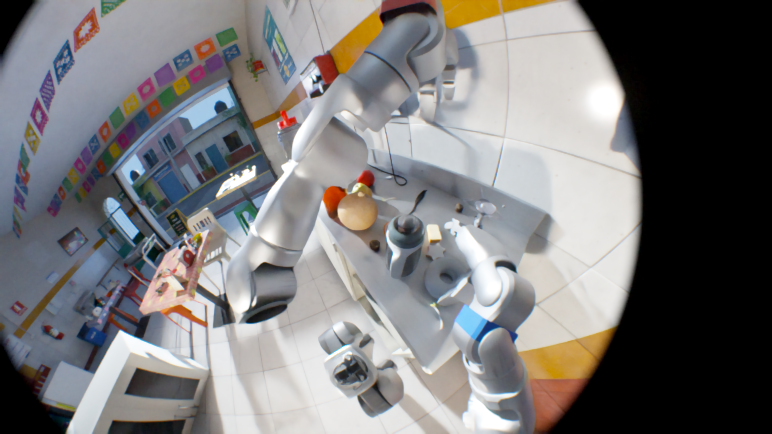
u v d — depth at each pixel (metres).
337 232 0.448
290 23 0.576
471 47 0.111
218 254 1.387
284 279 0.164
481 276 0.088
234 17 0.990
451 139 0.292
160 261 2.735
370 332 0.749
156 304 0.610
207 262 1.362
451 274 0.194
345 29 0.359
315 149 0.125
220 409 0.411
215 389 0.552
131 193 2.389
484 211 0.187
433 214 0.341
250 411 0.419
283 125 0.933
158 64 1.023
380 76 0.084
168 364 0.451
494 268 0.077
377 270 0.300
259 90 2.481
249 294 0.129
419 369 0.415
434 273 0.205
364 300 0.870
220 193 2.139
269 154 3.111
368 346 0.674
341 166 0.137
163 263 1.039
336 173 0.143
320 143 0.122
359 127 0.123
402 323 0.187
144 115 1.680
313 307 1.070
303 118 1.426
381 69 0.080
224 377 0.649
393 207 0.434
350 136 0.131
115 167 1.846
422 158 0.434
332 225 0.481
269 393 0.536
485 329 0.051
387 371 0.246
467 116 0.214
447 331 0.133
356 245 0.382
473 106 0.186
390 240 0.235
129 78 0.841
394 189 0.500
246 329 1.032
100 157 1.505
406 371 0.442
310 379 0.591
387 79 0.083
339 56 0.497
